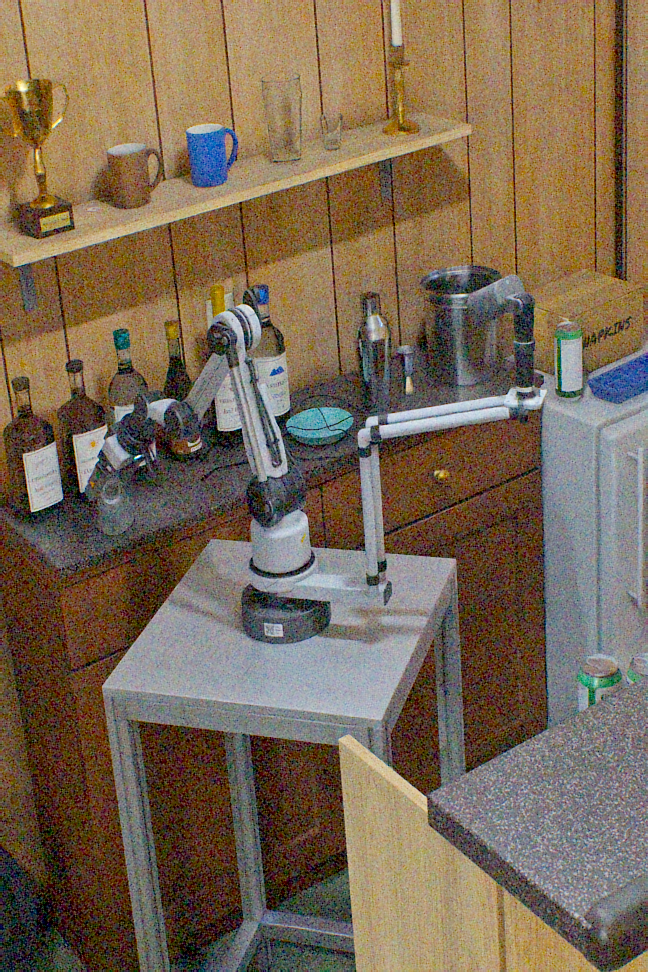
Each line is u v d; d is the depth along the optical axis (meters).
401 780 2.077
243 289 3.437
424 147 3.367
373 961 2.257
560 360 3.564
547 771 1.994
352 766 2.157
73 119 3.108
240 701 2.541
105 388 3.305
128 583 3.055
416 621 2.706
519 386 2.439
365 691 2.532
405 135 3.393
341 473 3.280
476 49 3.630
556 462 3.626
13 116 2.912
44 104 2.904
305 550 2.675
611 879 1.808
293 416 3.384
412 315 3.727
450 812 1.940
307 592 2.658
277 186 3.180
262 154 3.366
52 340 3.206
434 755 3.675
